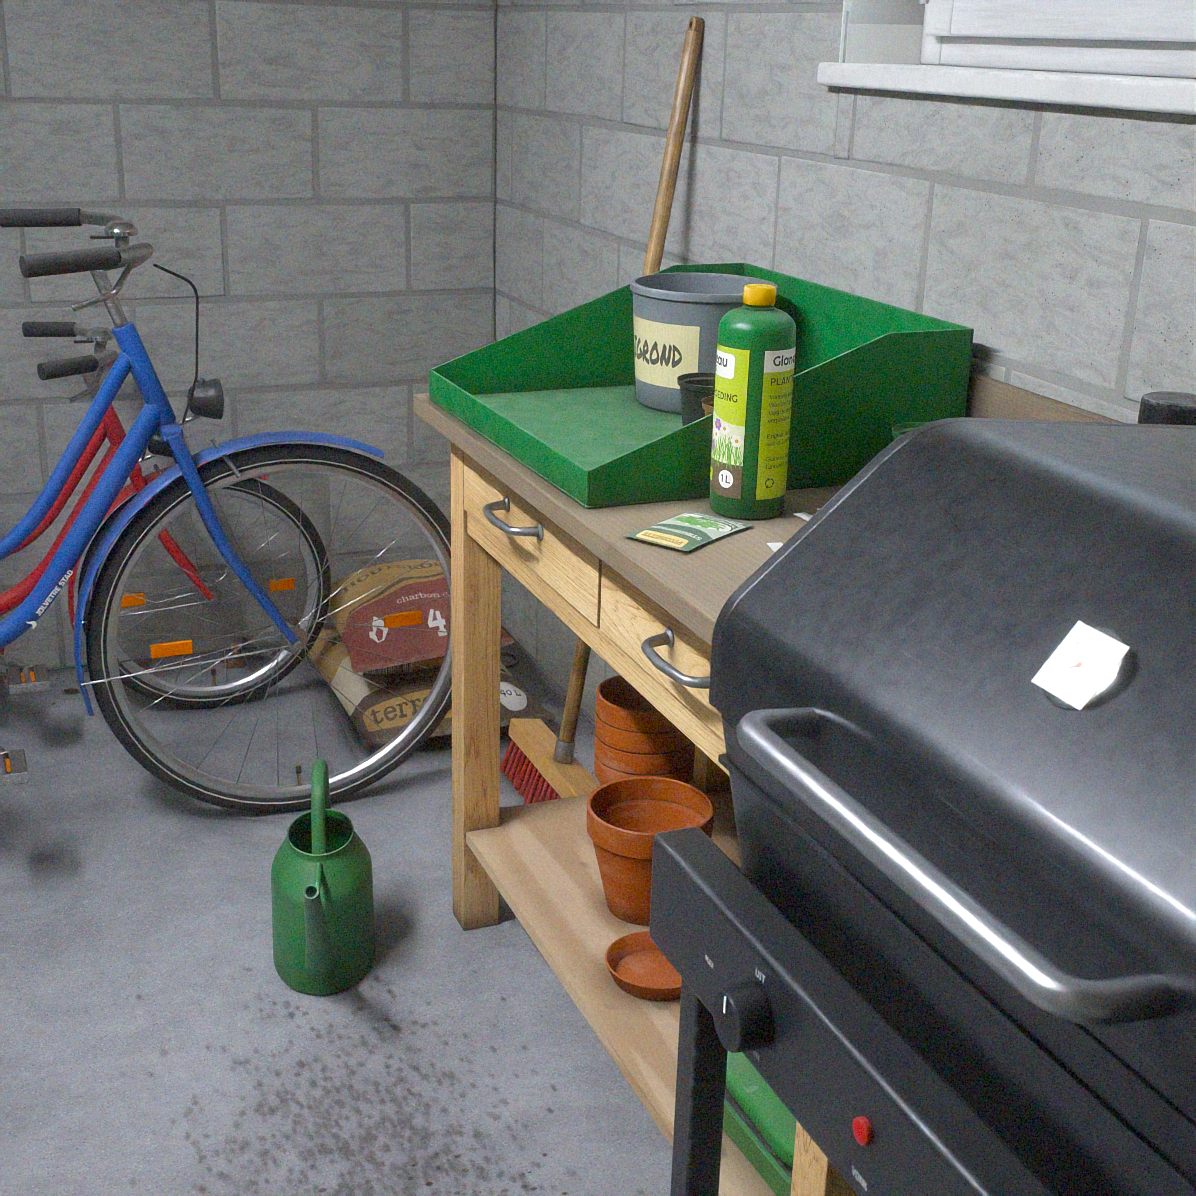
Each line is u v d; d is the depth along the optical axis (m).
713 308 2.146
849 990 0.973
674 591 1.526
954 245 1.982
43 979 2.391
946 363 1.906
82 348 3.323
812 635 1.029
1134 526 0.923
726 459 1.738
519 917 2.276
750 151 2.445
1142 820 0.772
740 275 2.404
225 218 3.350
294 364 3.504
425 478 3.709
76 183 3.216
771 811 1.078
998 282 1.908
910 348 1.879
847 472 1.900
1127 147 1.681
